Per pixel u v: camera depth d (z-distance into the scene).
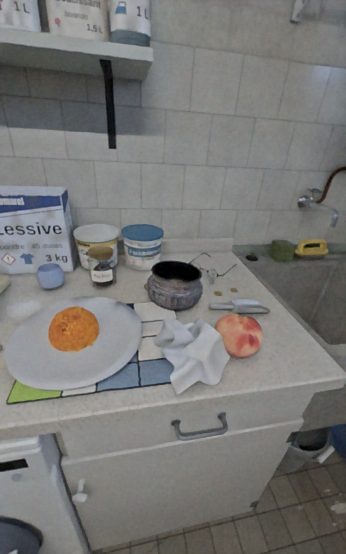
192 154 0.805
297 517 0.962
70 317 0.470
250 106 0.767
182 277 0.686
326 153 0.889
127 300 0.643
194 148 0.797
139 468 0.562
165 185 0.839
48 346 0.476
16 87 0.642
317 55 0.740
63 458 0.502
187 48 0.668
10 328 0.529
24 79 0.637
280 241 1.016
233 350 0.466
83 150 0.742
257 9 0.663
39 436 0.398
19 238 0.673
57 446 0.490
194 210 0.904
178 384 0.419
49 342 0.485
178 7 0.631
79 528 0.654
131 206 0.853
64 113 0.688
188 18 0.645
